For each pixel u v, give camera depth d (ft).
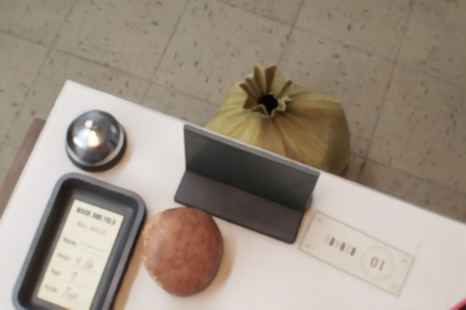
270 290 3.359
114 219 3.429
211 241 3.246
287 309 3.332
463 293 3.372
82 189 3.465
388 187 6.736
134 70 7.051
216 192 3.463
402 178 6.768
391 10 7.352
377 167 6.796
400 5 7.376
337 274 3.391
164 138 3.586
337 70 7.109
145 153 3.558
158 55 7.109
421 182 6.760
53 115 3.610
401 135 6.907
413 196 6.714
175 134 3.594
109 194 3.433
